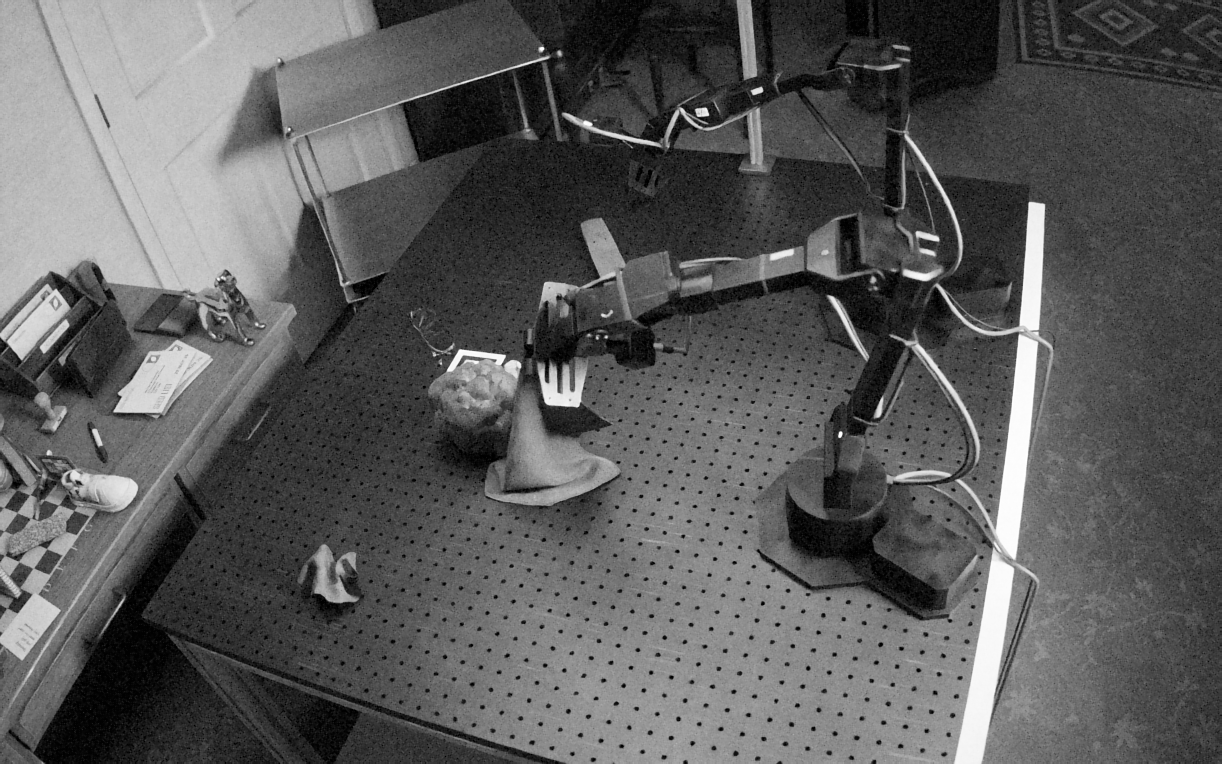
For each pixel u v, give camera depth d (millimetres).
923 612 1161
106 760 2051
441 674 1211
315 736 2056
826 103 3582
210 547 1410
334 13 2792
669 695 1148
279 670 1243
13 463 1610
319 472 1488
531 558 1320
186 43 2269
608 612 1244
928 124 3399
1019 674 1916
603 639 1216
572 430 1409
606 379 1544
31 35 1795
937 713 1074
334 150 2924
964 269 1520
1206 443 2234
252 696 1525
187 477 1712
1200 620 1903
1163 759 1702
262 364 1873
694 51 3824
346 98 2170
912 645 1142
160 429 1710
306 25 2684
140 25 2104
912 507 1274
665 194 1870
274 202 2708
